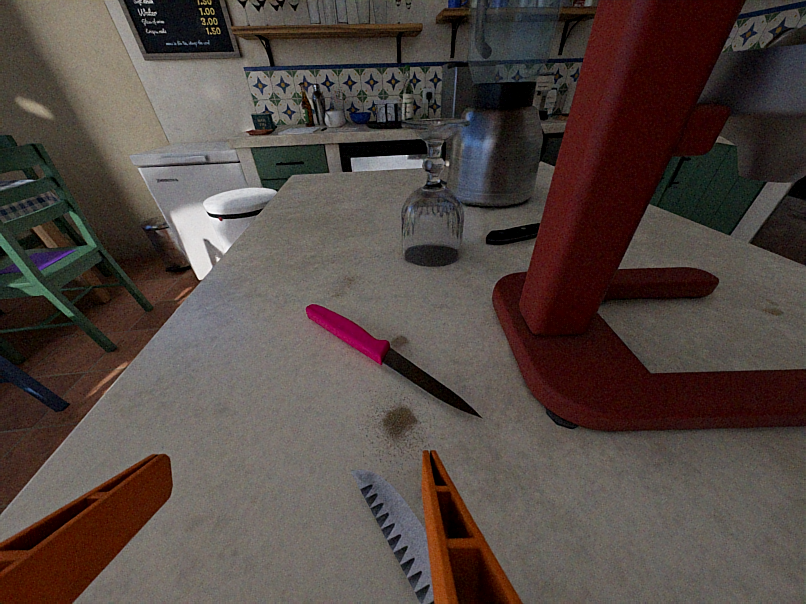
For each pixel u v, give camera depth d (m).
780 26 1.494
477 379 0.218
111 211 2.244
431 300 0.301
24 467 1.082
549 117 1.965
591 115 0.141
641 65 0.122
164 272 2.263
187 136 2.017
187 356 0.245
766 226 1.167
